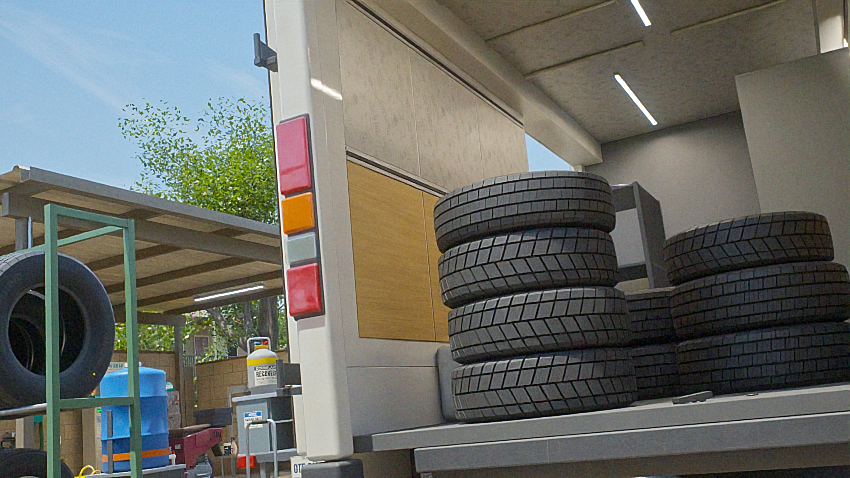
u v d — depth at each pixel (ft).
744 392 8.982
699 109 17.641
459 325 8.296
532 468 7.542
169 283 36.084
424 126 11.347
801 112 13.290
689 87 16.252
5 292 11.297
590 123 17.780
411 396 9.703
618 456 6.872
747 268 9.133
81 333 13.181
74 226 21.658
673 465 6.967
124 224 12.345
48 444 10.566
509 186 8.053
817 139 13.123
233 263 31.941
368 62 10.165
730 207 17.743
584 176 8.228
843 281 9.153
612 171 19.090
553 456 7.133
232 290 36.707
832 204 12.893
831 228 12.853
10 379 11.190
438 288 10.863
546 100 15.810
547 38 13.324
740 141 17.831
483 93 13.675
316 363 8.056
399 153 10.510
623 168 18.976
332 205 8.556
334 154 9.075
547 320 7.769
